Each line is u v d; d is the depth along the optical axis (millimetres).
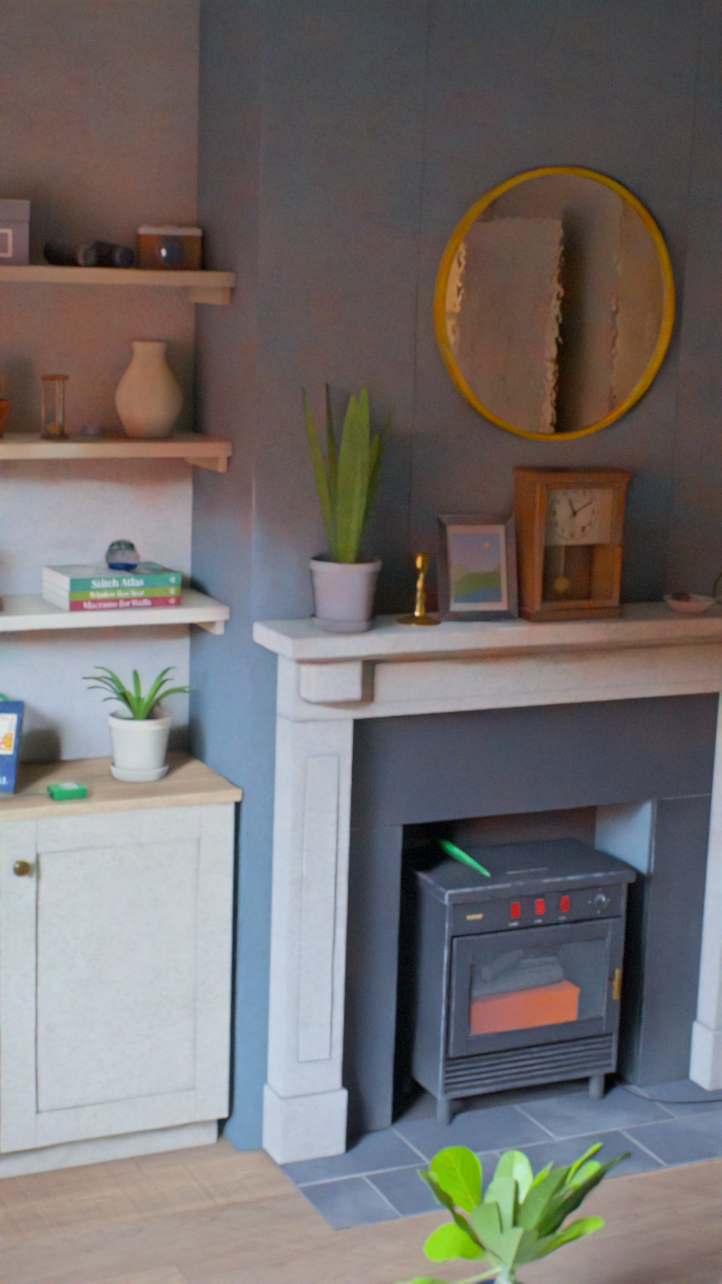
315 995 3991
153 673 4187
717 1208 3915
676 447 4213
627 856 4460
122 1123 3970
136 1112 3979
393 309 3877
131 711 3966
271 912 4017
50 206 3909
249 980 4026
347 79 3748
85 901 3854
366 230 3822
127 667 4160
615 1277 3634
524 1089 4438
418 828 4380
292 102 3711
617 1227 3824
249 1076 4068
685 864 4406
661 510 4227
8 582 4018
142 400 3876
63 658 4097
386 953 4125
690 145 4087
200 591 4126
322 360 3835
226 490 3957
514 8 3864
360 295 3842
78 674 4118
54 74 3863
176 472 4124
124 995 3927
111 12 3886
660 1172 4064
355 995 4113
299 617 3918
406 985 4316
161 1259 3645
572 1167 3190
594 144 3993
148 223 3998
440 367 3944
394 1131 4207
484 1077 4293
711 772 4388
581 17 3928
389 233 3843
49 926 3832
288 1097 4019
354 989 4109
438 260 3898
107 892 3870
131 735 3938
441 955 4151
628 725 4271
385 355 3889
